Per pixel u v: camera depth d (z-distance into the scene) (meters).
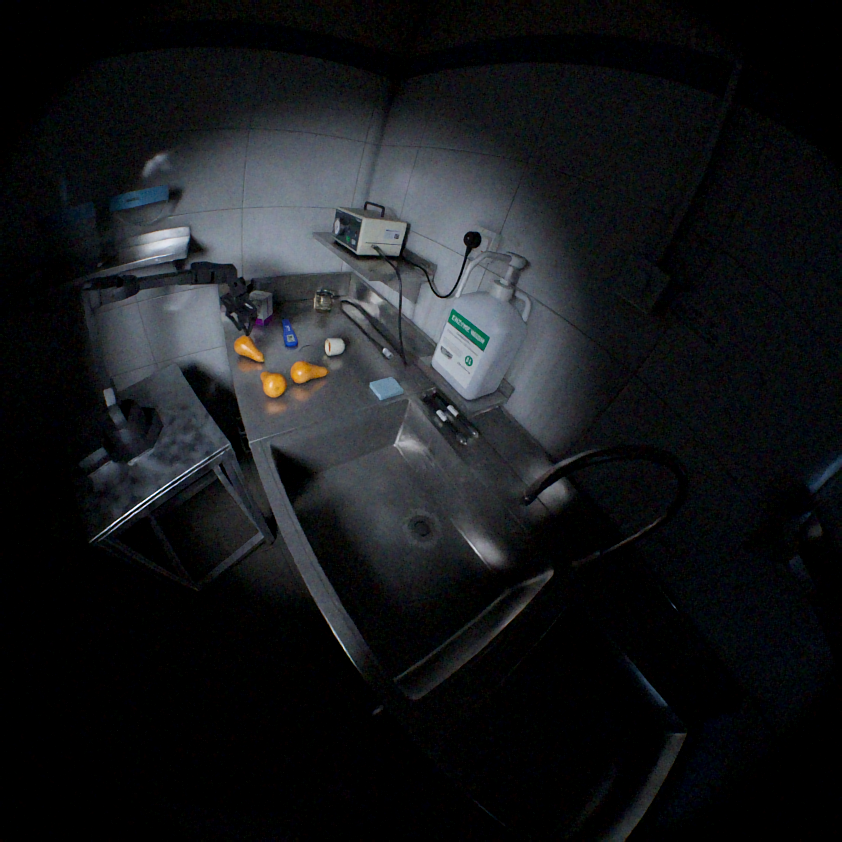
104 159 0.284
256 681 0.730
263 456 0.598
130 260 0.469
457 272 0.753
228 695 0.637
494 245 0.610
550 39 0.241
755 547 0.270
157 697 0.477
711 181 0.215
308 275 1.090
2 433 0.373
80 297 0.496
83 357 0.616
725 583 0.328
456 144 0.582
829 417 0.151
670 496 0.441
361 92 0.602
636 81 0.199
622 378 0.487
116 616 0.621
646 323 0.417
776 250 0.174
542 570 0.609
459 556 0.775
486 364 0.598
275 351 0.865
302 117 0.590
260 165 0.652
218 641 0.789
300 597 1.064
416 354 0.988
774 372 0.236
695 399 0.373
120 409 0.466
